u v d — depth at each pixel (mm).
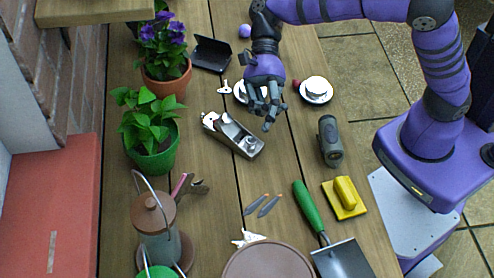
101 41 1194
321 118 1032
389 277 884
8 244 672
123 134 957
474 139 1331
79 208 709
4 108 684
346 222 951
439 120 1196
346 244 899
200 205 967
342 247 903
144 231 737
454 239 1917
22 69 630
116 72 1192
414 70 2508
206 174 1013
